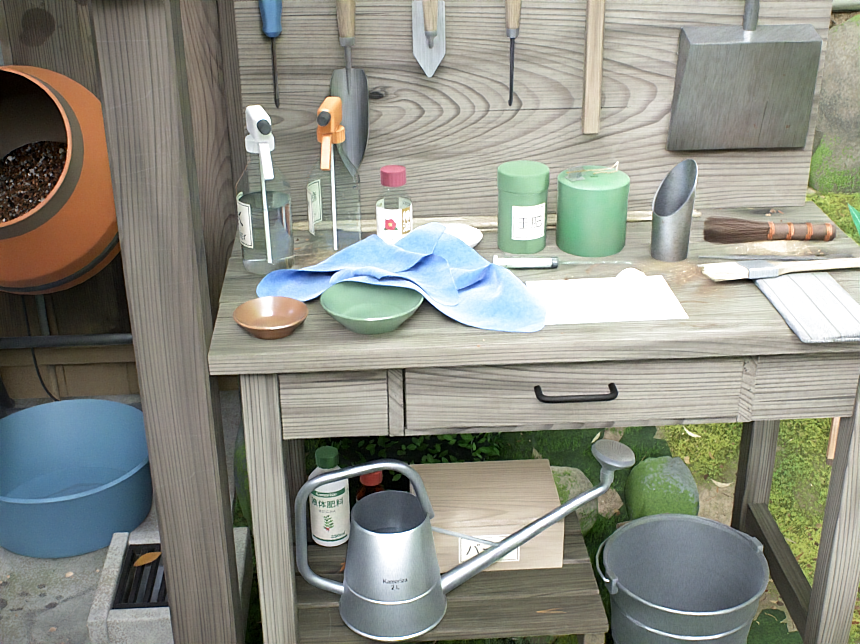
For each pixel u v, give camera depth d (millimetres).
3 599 2096
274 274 1517
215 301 2658
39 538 2163
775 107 1668
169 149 1240
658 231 1580
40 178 2223
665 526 1891
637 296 1450
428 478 1831
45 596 2102
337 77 1609
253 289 1525
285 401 1428
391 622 1618
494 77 1660
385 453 2172
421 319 1441
